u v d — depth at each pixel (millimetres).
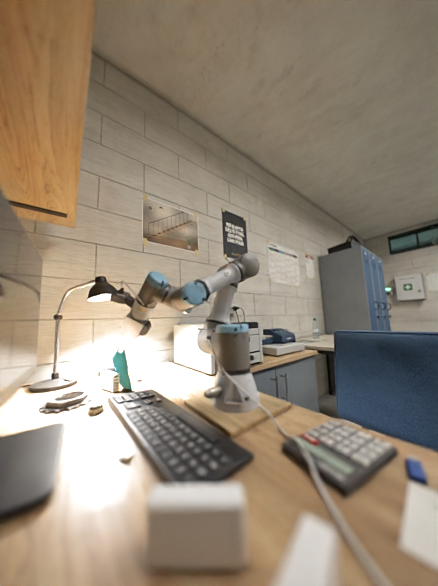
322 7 989
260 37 1099
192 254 1407
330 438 337
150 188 1261
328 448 311
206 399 539
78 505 240
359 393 876
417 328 3495
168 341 1224
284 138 1752
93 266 1015
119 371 677
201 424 408
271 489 256
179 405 531
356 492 245
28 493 244
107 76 1163
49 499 249
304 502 235
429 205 2907
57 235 934
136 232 1174
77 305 954
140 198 1212
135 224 1175
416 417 701
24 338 408
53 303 898
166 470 272
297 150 1884
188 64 1211
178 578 167
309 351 1412
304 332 2248
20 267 365
